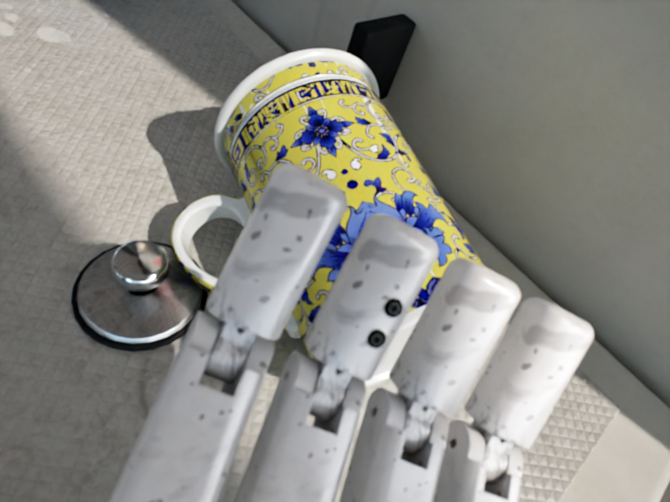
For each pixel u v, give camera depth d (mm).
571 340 95
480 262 166
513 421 95
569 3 205
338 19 303
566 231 248
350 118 179
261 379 82
